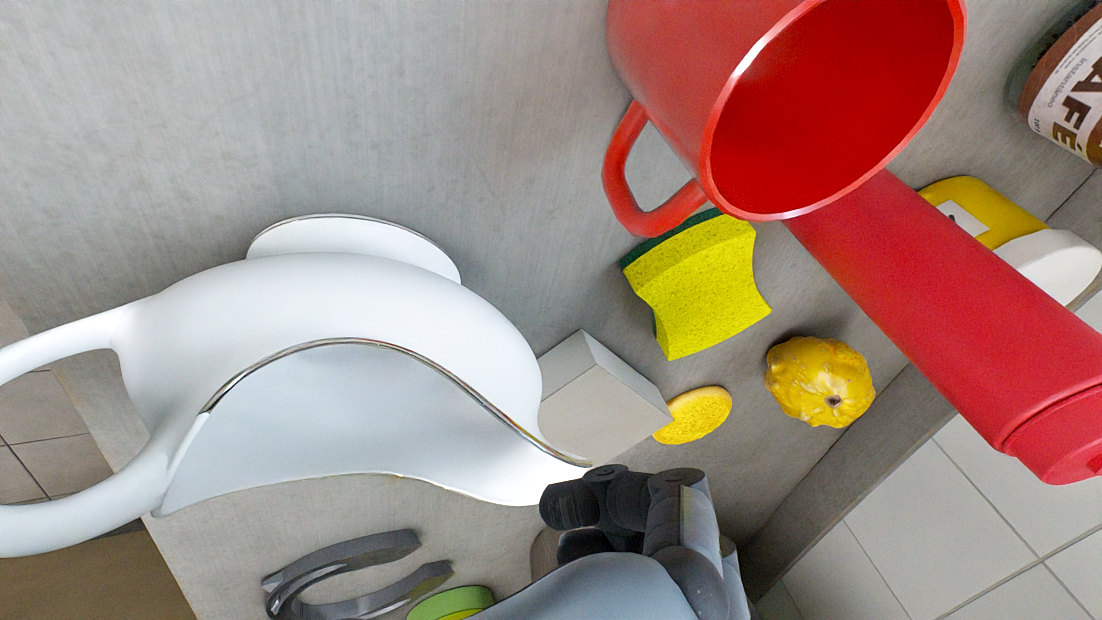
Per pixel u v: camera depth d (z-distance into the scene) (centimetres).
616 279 35.3
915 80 19.8
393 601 55.8
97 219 24.4
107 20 20.0
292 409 27.1
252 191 25.1
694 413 47.0
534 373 26.8
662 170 30.4
